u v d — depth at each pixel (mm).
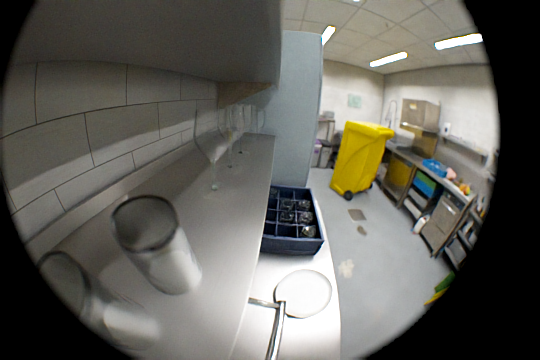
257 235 186
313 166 3260
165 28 110
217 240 171
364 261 826
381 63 2124
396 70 2080
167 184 289
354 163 1939
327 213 1752
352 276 709
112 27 72
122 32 89
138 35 109
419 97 1498
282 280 342
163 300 64
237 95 686
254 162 446
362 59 2350
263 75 447
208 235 178
